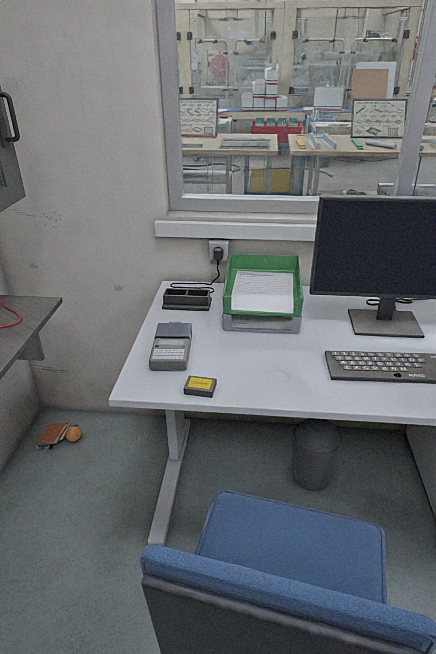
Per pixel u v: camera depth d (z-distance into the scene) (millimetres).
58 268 1854
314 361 1354
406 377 1261
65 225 1753
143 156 1591
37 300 1604
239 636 681
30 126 1573
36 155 1624
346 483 1879
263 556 1127
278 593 635
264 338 1462
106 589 1519
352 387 1251
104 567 1583
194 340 1454
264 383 1268
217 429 2146
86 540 1670
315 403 1196
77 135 1574
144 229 1732
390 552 1623
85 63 1456
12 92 1522
